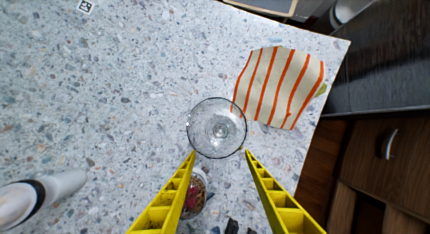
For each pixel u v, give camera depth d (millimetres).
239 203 497
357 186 994
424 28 500
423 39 498
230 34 569
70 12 599
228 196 501
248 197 498
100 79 567
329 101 780
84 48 582
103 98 558
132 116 546
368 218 1025
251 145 517
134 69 567
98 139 541
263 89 492
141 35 582
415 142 851
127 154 531
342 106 709
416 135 858
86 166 531
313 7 1113
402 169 852
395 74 542
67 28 593
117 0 600
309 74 432
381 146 959
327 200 1173
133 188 516
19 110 562
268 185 121
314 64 433
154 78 560
